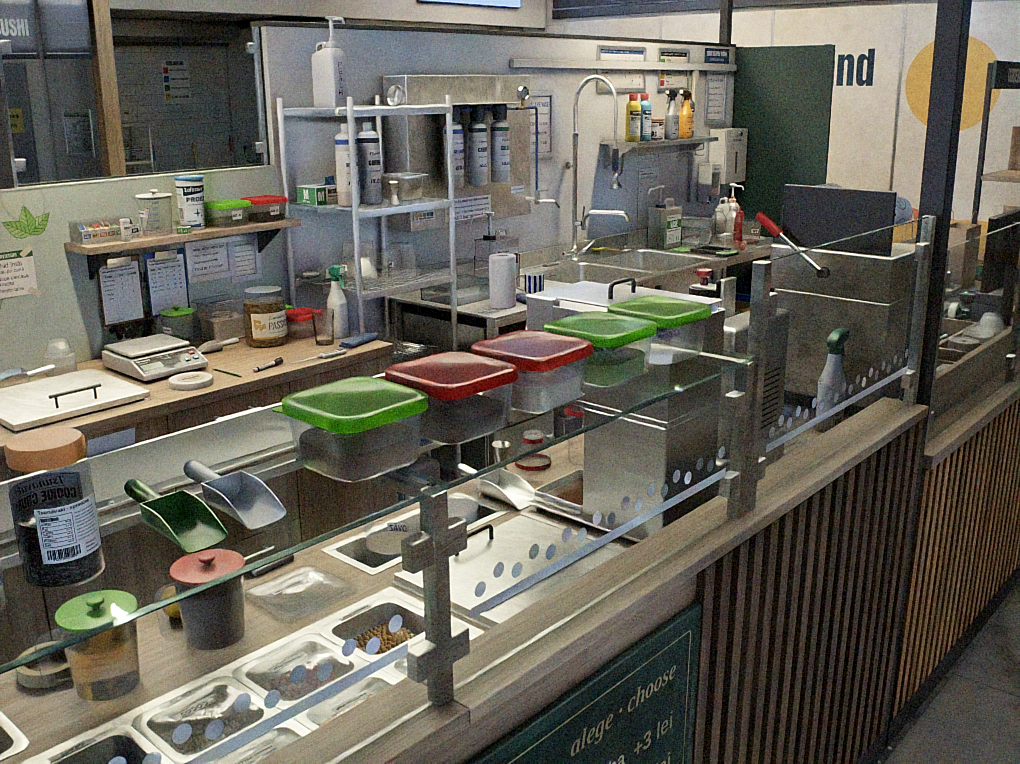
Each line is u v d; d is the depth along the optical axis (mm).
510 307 4181
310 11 7685
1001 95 7074
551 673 1394
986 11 7009
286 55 3826
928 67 7378
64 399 2918
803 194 2714
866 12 7596
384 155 4290
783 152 6213
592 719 1471
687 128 5660
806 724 2164
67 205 3296
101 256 3302
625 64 5400
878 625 2413
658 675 1601
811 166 6108
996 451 3014
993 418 2856
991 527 3152
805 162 6128
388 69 4216
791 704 2081
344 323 3700
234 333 3707
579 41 5116
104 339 3488
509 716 1338
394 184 3819
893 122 7653
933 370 2413
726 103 6307
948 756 2709
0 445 2625
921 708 2928
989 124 7176
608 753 1528
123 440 1108
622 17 9136
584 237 5456
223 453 1225
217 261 3771
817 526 2012
